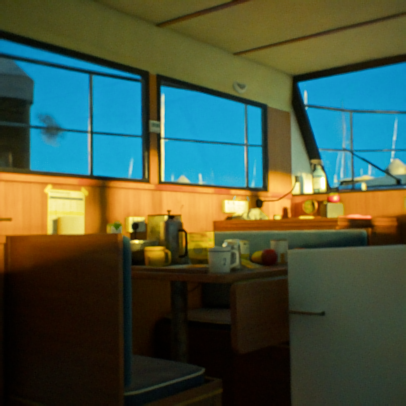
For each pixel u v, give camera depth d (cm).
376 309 193.1
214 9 298.9
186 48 345.5
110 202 302.6
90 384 171.7
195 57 353.6
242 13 307.3
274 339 222.8
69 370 177.6
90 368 171.9
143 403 173.8
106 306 168.4
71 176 283.6
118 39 307.8
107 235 168.9
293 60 394.4
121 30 307.1
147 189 322.0
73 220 265.0
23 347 191.9
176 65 344.8
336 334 204.2
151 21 317.0
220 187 373.6
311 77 426.5
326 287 208.6
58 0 274.8
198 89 360.6
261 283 218.9
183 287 259.8
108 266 168.3
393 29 335.7
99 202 297.0
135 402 171.9
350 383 198.8
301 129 453.3
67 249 179.6
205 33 337.6
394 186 397.5
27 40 267.6
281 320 227.5
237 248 224.5
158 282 327.4
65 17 280.7
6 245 199.2
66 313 179.1
